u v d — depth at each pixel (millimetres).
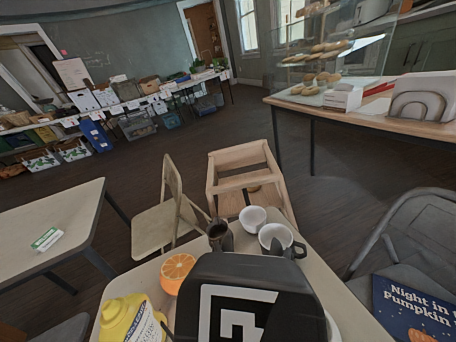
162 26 5522
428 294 694
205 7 8687
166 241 1122
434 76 649
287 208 944
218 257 92
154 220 1290
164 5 5384
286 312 73
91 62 5355
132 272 649
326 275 501
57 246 853
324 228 1431
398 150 1937
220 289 76
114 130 5421
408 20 1921
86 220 950
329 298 465
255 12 4634
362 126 872
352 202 1563
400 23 1968
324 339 71
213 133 3529
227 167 1232
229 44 6245
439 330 634
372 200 1542
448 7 1734
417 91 683
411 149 1909
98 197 1101
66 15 4930
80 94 3981
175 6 5463
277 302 73
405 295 698
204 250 639
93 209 1013
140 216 1362
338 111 924
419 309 669
